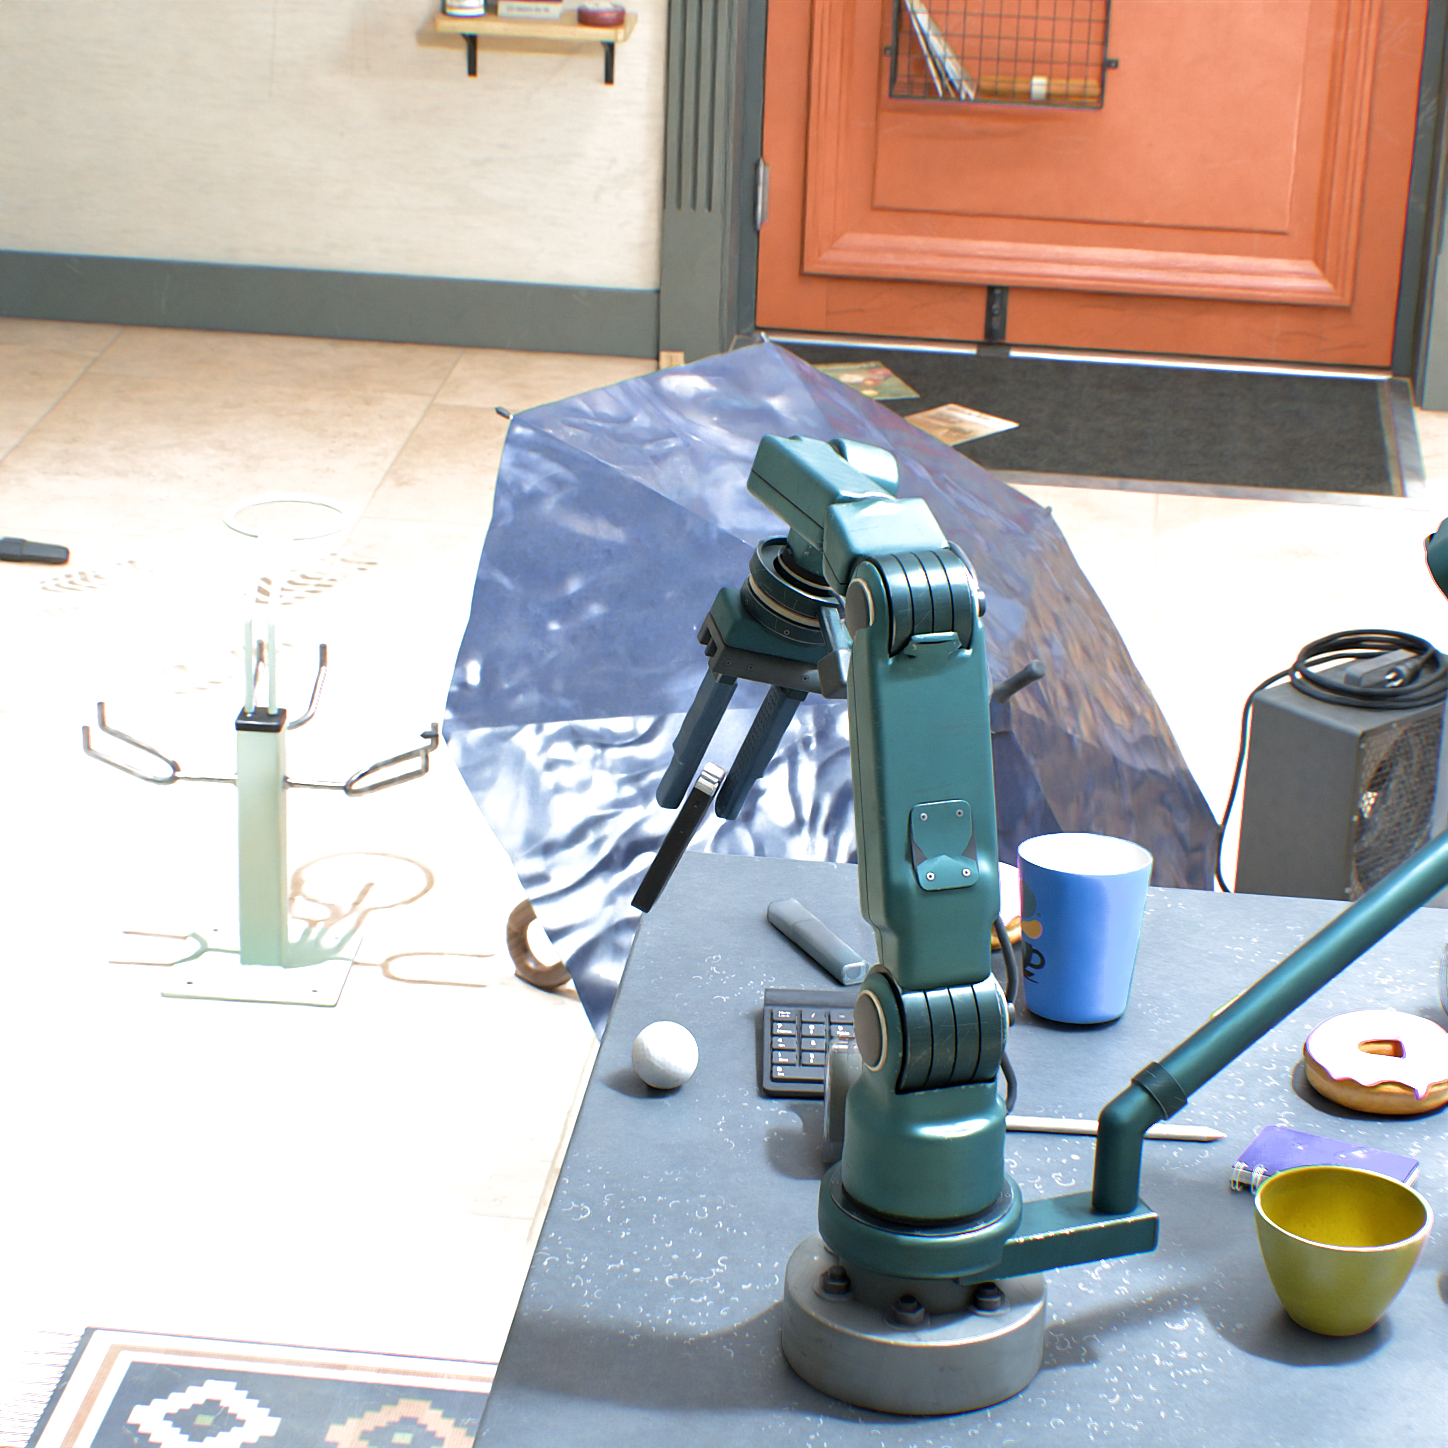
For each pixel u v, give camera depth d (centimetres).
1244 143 670.5
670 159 662.4
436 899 464.2
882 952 211.5
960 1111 212.0
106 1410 356.0
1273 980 218.4
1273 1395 217.5
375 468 615.9
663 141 664.0
